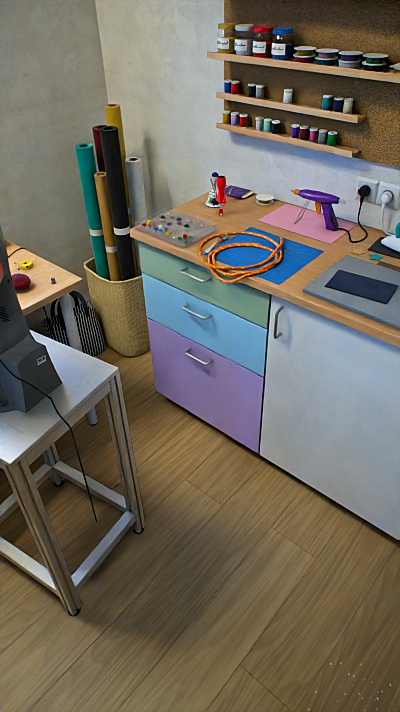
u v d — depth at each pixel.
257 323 1.652
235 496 1.969
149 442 2.191
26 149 2.138
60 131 2.224
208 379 2.001
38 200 2.280
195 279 1.690
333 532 1.841
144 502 1.958
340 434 1.656
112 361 2.619
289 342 1.599
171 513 1.918
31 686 1.482
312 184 1.863
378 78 1.421
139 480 2.038
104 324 2.602
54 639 1.581
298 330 1.547
